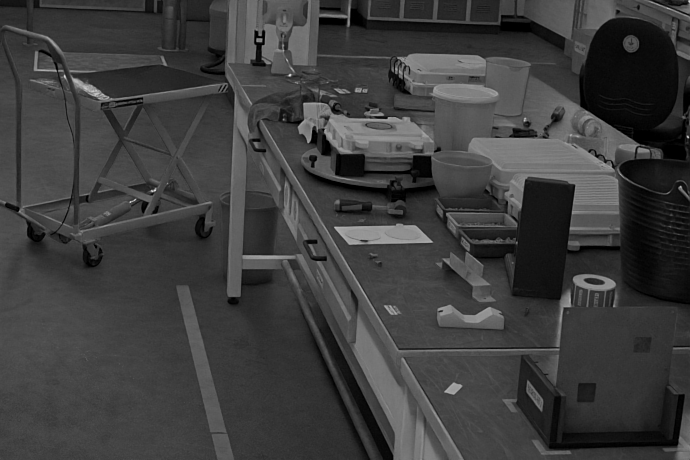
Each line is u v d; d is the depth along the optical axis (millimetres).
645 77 6535
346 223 3324
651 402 2286
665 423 2280
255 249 5495
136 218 5742
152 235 6051
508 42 11674
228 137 7830
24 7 11598
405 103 4629
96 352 4781
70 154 7237
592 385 2255
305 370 4763
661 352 2266
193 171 7093
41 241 5866
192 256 5821
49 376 4563
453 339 2657
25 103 8268
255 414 4400
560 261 2892
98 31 10766
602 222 3248
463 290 2928
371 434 4323
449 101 3916
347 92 4776
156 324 5066
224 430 4273
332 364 4379
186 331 5023
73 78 5777
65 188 6639
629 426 2289
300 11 4971
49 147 7341
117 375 4610
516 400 2404
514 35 12053
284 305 5347
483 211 3379
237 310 5260
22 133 7582
